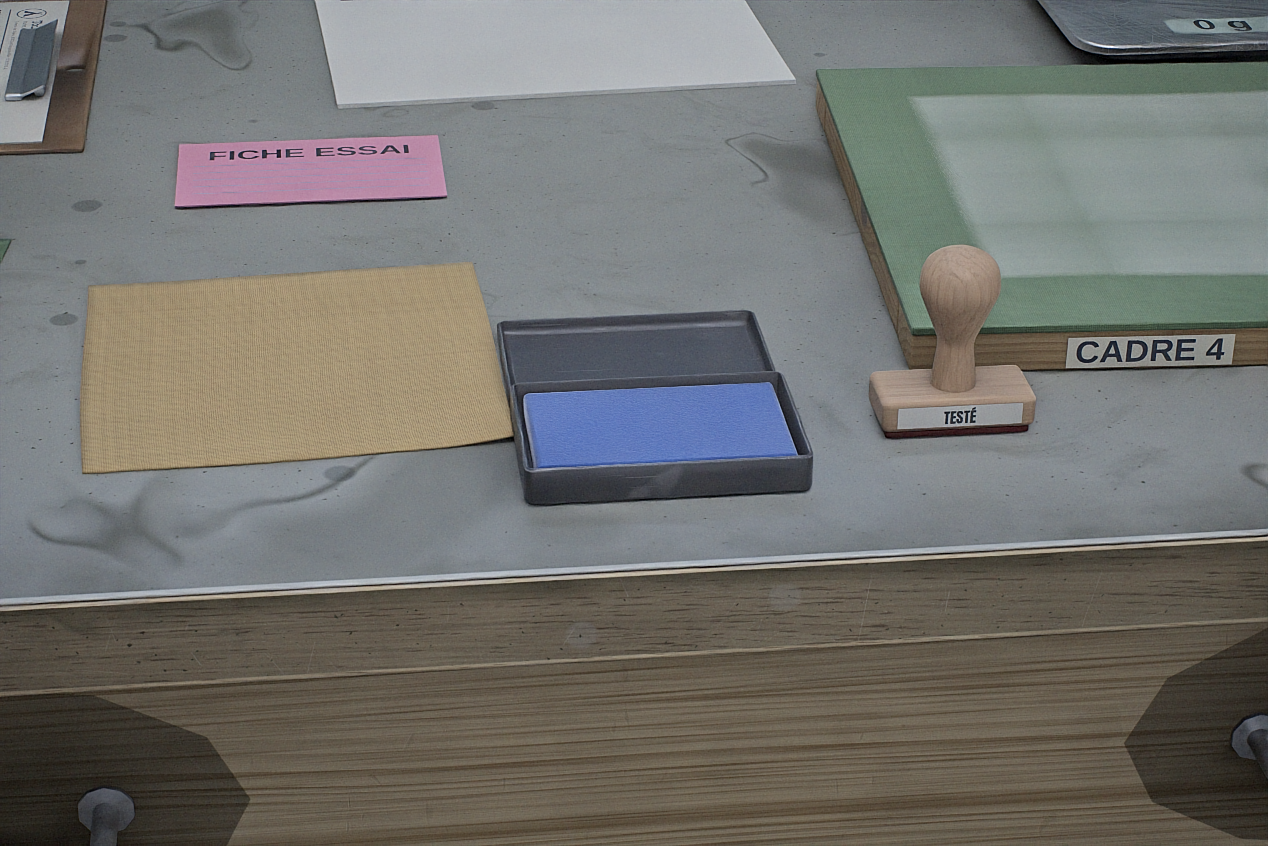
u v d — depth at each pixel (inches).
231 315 44.72
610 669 40.03
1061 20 56.31
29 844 40.24
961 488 39.80
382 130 52.27
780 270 46.63
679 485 39.29
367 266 46.62
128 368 42.92
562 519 38.87
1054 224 46.37
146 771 39.88
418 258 46.93
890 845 42.26
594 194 49.55
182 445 40.64
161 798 40.14
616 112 53.24
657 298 45.57
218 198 48.97
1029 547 38.35
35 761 39.55
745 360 43.25
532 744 40.50
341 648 37.70
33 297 45.37
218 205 48.75
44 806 39.95
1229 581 39.03
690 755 40.96
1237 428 41.58
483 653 38.03
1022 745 41.65
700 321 44.35
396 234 47.84
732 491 39.45
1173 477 40.17
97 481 39.74
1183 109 51.31
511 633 37.93
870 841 42.18
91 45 56.03
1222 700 41.72
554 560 37.84
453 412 41.66
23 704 39.06
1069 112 51.11
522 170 50.54
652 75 54.78
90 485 39.63
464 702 39.99
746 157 51.22
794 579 38.09
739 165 50.86
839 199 49.45
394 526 38.65
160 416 41.49
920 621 38.69
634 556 37.96
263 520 38.76
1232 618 39.35
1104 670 41.16
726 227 48.26
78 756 39.60
